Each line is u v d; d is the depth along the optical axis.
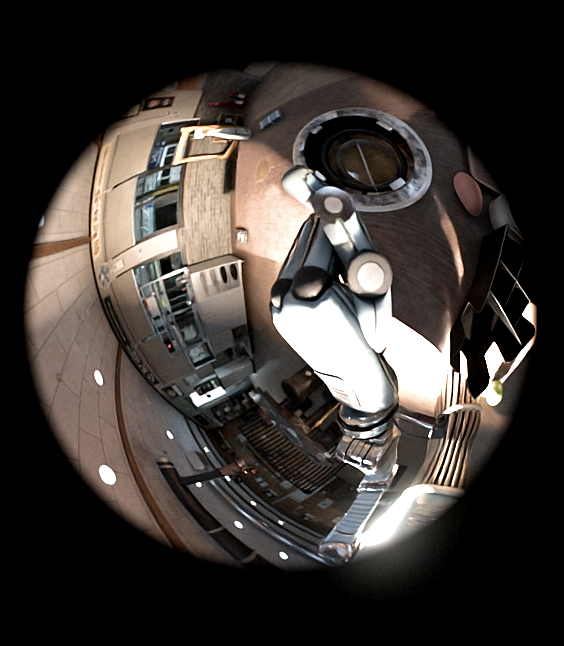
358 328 0.067
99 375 0.608
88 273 0.594
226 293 2.233
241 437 4.704
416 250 0.180
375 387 0.075
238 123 0.745
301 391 1.464
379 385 0.075
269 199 0.428
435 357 0.601
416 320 0.227
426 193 0.087
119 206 0.634
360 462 0.086
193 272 1.801
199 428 3.825
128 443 0.418
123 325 1.597
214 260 2.194
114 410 0.597
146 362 2.113
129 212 0.874
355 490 1.945
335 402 1.660
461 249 0.077
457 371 0.084
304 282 0.066
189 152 0.867
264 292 2.130
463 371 0.104
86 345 0.488
